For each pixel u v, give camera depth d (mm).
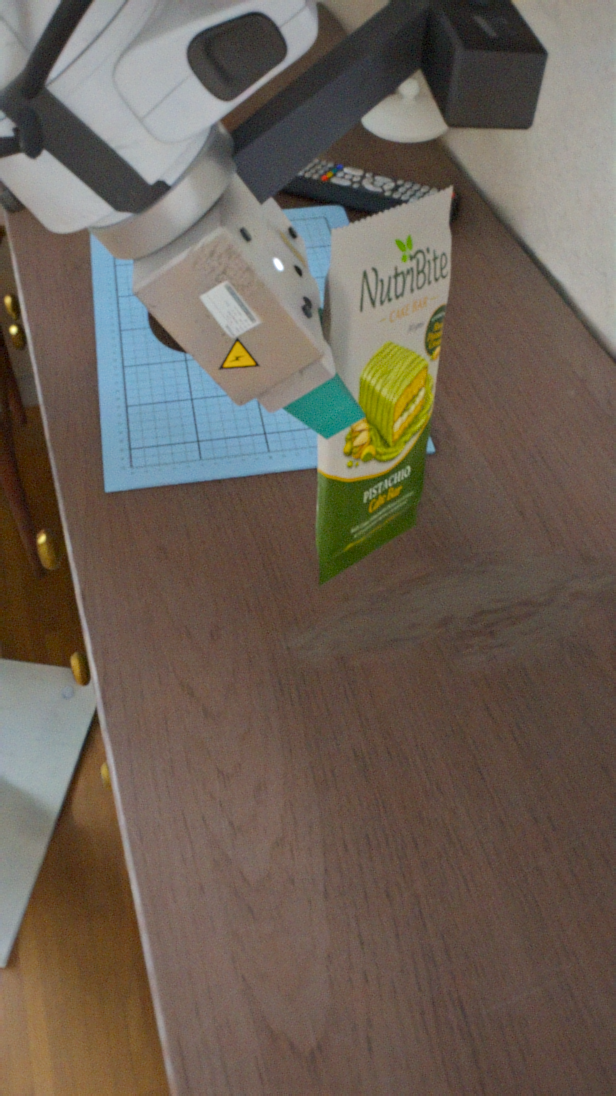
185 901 540
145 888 545
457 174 1060
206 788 585
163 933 529
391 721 615
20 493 1686
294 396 443
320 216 998
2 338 1930
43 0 329
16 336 1205
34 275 936
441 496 743
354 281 440
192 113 358
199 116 359
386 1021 500
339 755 599
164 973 515
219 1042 493
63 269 942
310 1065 486
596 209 853
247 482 753
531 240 975
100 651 650
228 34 345
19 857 1458
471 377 835
